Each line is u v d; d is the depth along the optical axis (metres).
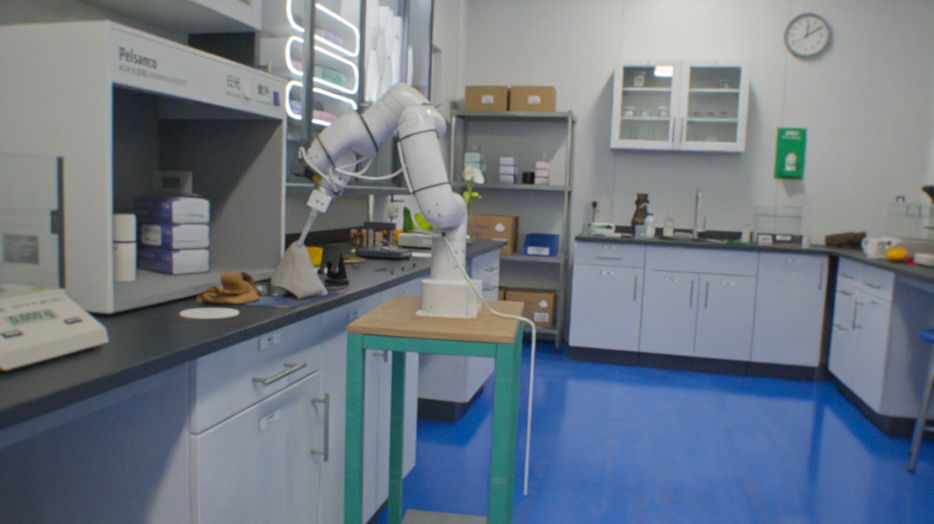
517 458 2.906
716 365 4.473
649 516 2.409
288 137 2.782
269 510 1.469
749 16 4.792
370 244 2.626
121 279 1.548
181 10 1.781
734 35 4.828
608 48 5.043
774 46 4.772
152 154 1.958
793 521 2.395
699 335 4.424
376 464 2.114
